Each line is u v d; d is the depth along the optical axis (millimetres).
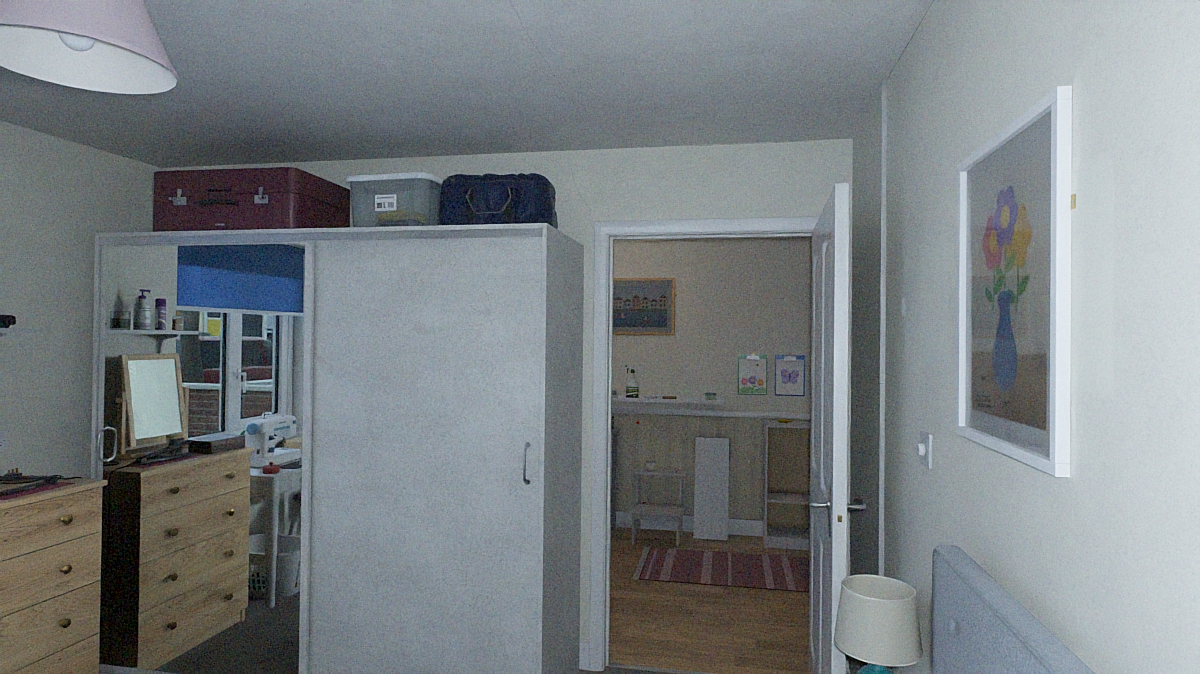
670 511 4952
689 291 5339
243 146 3134
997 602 1055
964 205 1428
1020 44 1181
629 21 1851
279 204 2782
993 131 1302
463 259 2593
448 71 2216
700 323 5320
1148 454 804
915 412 1849
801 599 3950
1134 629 829
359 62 2151
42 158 2954
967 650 1135
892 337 2129
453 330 2597
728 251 5285
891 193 2162
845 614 1691
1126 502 849
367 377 2663
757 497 5221
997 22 1287
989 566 1302
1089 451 938
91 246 3182
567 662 2862
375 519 2650
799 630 3529
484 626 2559
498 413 2559
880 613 1629
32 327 2919
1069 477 994
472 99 2476
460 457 2586
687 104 2504
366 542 2656
